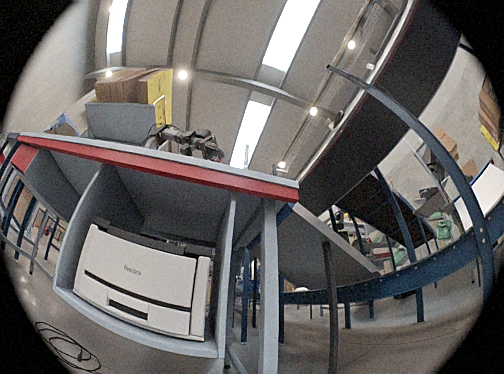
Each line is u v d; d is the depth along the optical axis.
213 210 0.639
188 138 0.715
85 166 0.416
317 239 0.614
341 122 1.050
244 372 0.313
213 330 0.323
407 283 0.360
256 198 0.558
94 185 0.323
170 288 0.288
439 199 0.957
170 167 0.404
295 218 0.621
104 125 1.076
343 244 0.529
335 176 1.471
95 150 0.339
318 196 1.758
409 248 0.785
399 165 4.323
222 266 0.352
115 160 0.351
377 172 1.301
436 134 1.252
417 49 0.334
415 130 0.427
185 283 0.308
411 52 0.384
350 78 0.891
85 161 0.394
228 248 0.360
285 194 0.477
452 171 0.246
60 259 0.153
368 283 0.567
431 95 0.553
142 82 0.842
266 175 0.492
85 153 0.316
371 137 1.054
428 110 2.735
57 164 0.379
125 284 0.246
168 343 0.183
